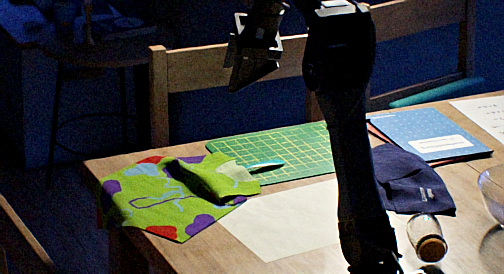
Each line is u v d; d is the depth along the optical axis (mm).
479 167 2419
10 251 1914
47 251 3556
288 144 2479
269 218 2190
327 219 2195
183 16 3859
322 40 1793
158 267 2086
